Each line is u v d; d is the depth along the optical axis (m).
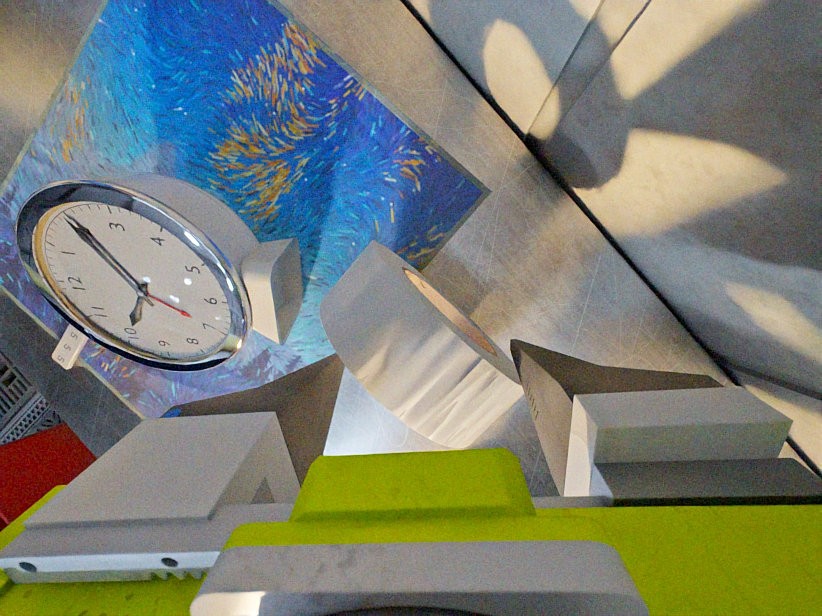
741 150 0.100
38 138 0.246
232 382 0.248
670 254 0.168
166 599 0.055
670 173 0.129
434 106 0.207
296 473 0.091
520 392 0.134
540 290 0.211
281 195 0.225
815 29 0.069
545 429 0.099
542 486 0.227
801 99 0.080
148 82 0.229
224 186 0.230
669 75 0.102
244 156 0.226
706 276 0.157
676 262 0.169
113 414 0.269
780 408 0.189
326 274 0.228
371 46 0.208
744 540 0.054
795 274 0.116
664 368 0.207
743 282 0.140
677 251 0.162
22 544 0.058
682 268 0.168
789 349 0.147
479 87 0.209
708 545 0.054
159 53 0.225
